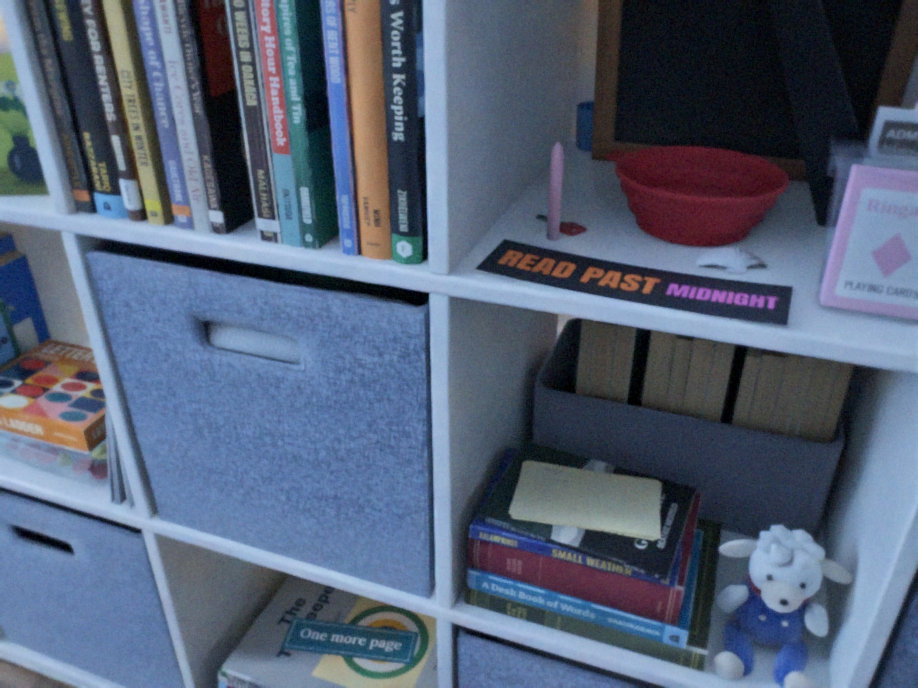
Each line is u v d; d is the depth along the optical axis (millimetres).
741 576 782
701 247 615
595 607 691
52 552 959
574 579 682
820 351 497
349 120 550
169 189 632
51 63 614
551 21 713
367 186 566
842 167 635
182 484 807
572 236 635
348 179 569
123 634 998
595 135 793
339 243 622
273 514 777
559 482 730
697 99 738
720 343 776
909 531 536
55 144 648
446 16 482
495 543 693
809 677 656
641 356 926
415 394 636
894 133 490
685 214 587
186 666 973
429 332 613
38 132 641
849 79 681
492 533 688
